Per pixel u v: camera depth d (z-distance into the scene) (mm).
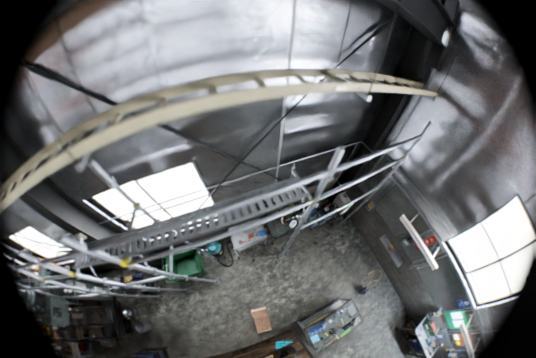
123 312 2495
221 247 3767
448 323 1435
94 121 625
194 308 3007
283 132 2144
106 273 3030
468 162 1383
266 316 3014
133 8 532
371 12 1109
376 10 1089
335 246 4179
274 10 957
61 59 414
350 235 4381
